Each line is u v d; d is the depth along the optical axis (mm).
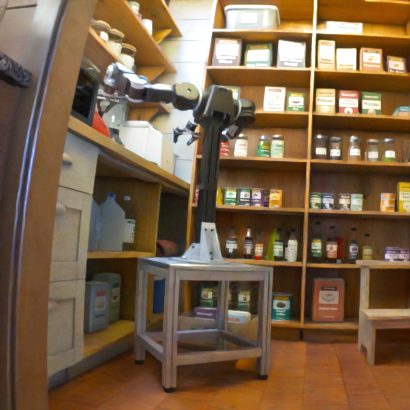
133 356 1652
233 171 2733
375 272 2603
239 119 1854
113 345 1602
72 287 1203
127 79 1532
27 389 724
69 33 900
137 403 1140
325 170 2692
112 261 1996
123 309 1945
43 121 829
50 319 1074
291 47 2691
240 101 1845
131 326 1811
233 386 1421
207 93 1726
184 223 2647
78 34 942
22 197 775
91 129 1281
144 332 1588
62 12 870
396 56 2907
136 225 2038
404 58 2735
